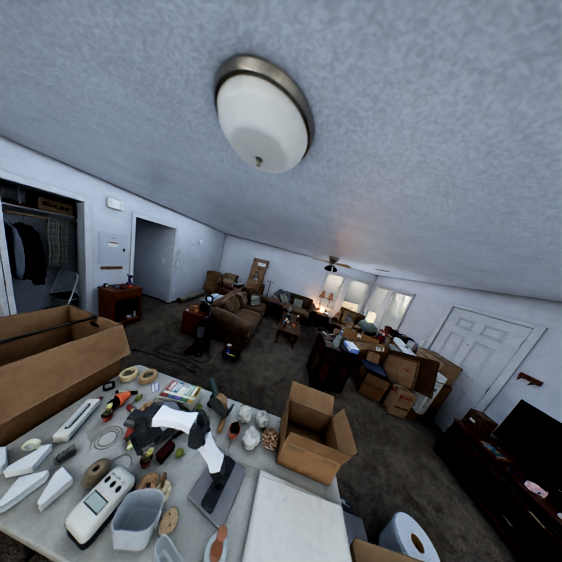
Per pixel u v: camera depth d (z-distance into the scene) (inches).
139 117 23.51
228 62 12.86
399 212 30.12
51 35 14.60
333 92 13.25
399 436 79.24
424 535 40.16
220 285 223.02
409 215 30.15
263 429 41.28
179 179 47.21
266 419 41.74
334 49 10.61
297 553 23.73
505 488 56.00
